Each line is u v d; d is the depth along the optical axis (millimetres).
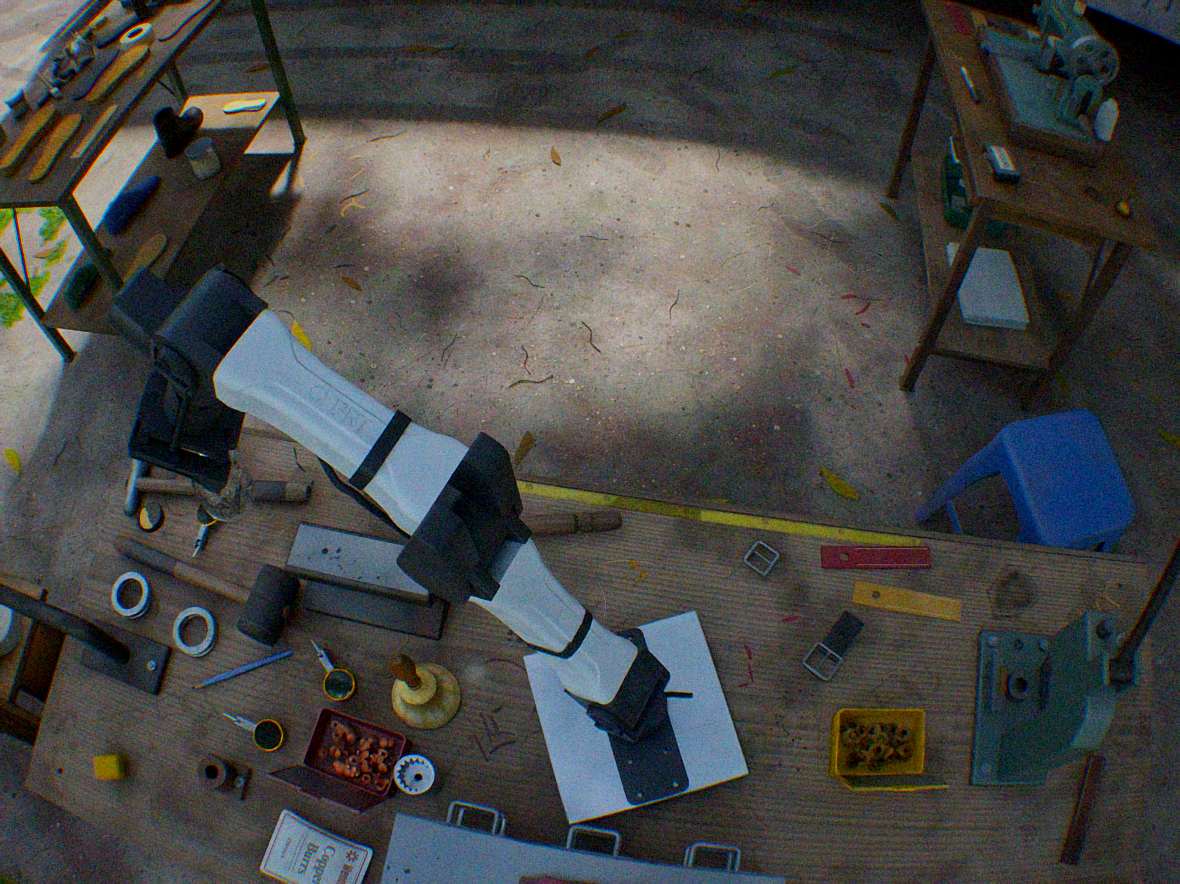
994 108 1602
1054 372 1879
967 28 1791
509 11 3137
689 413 2078
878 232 2392
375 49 3039
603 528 1015
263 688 929
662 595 980
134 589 999
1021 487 1437
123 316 592
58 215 2658
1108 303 2235
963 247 1627
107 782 854
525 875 692
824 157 2578
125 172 2761
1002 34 1685
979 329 1938
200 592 997
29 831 1503
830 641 932
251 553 1025
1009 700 859
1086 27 1321
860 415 2055
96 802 837
